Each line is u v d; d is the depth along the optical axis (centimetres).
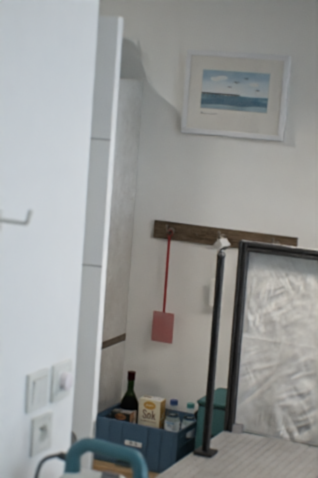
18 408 243.1
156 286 477.6
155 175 473.5
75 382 287.7
